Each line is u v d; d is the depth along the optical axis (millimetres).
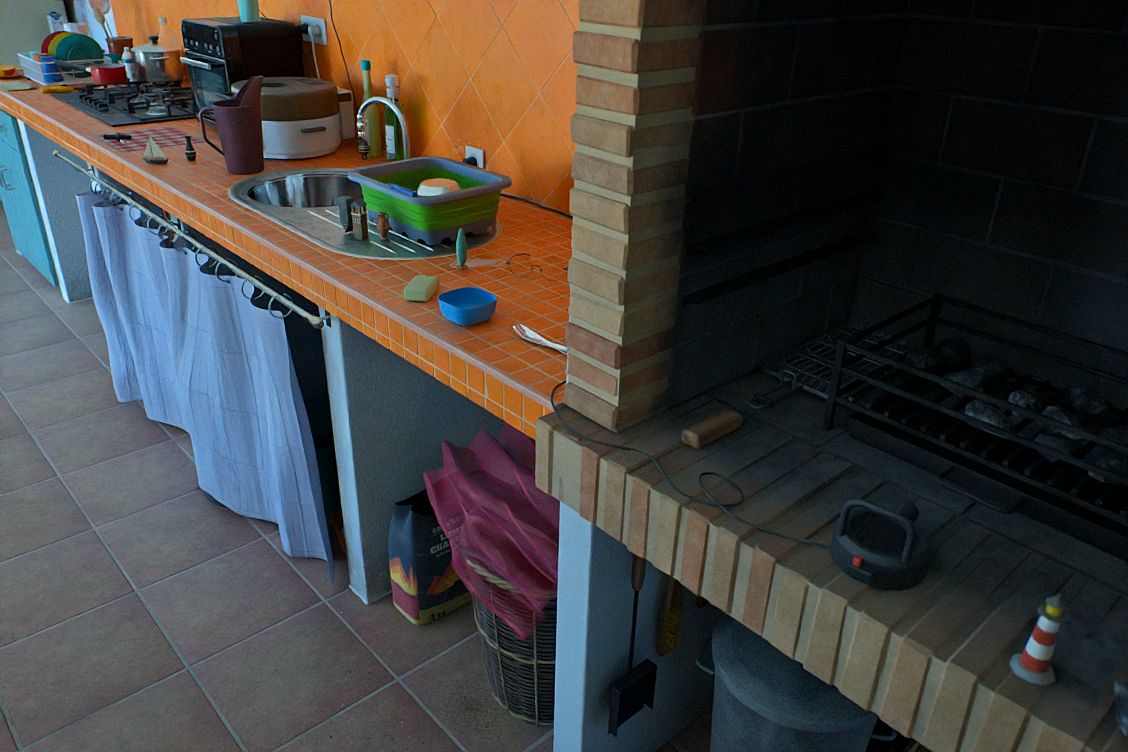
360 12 2805
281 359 2107
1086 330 1394
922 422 1388
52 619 2213
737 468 1254
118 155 2772
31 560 2414
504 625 1806
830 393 1332
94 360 3520
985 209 1456
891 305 1638
